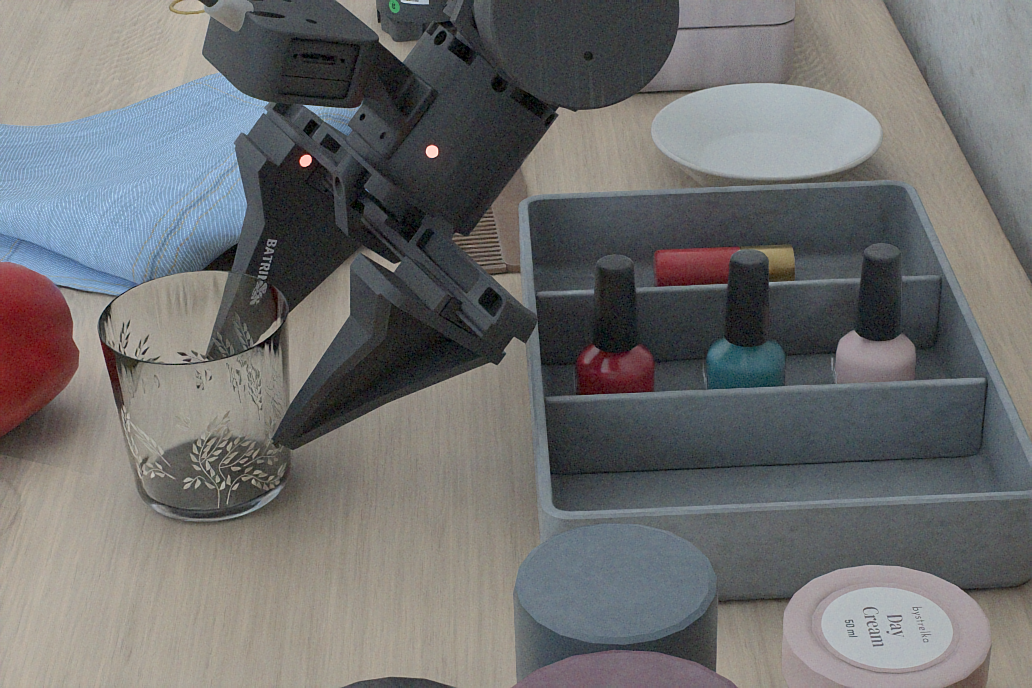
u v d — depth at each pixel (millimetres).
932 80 1130
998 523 676
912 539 678
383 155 718
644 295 808
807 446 752
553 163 994
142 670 670
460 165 720
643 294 808
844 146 969
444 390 816
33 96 1086
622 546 443
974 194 951
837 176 928
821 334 820
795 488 744
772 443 751
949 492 738
